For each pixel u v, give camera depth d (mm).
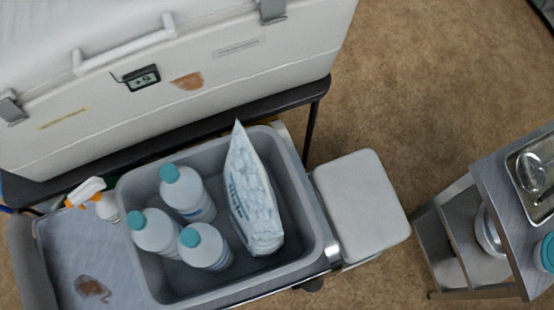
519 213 846
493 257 1124
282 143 850
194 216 814
